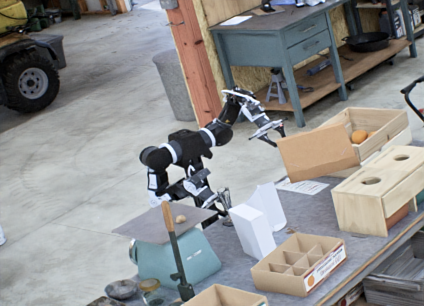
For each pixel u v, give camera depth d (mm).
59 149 7559
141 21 11577
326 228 3647
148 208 6116
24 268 5603
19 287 5375
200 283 3419
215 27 6981
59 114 8479
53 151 7541
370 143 4007
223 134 3997
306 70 7787
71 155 7368
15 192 6836
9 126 8432
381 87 7525
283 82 7590
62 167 7148
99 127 7898
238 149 6814
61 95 9067
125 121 7917
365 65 7625
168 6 6761
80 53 10581
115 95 8707
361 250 3425
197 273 3410
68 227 6063
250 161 6554
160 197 3934
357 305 4143
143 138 7425
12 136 8131
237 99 3850
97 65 9904
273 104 7118
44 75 8662
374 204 3434
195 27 6924
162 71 7443
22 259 5729
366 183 3709
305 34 6883
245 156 6660
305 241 3453
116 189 6527
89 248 5707
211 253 3454
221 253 3614
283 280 3199
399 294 4010
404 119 4222
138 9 12337
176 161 3934
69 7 12975
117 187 6558
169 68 7370
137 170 6794
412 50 8094
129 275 5278
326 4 7048
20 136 8086
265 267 3332
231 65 7148
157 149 3869
